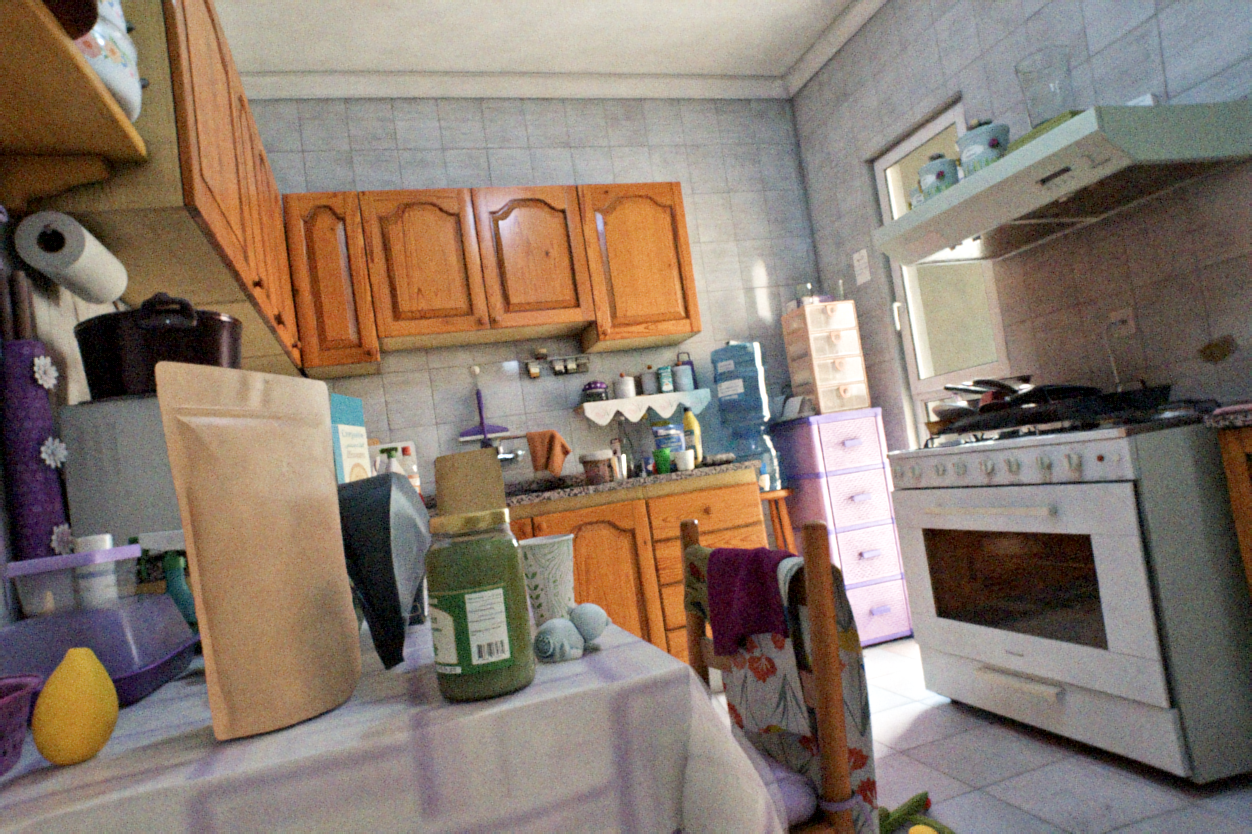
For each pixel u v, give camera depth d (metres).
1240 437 1.715
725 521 3.031
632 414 3.399
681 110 3.801
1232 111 1.944
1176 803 1.713
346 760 0.596
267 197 2.504
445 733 0.619
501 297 3.162
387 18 2.955
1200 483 1.809
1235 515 1.746
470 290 3.126
